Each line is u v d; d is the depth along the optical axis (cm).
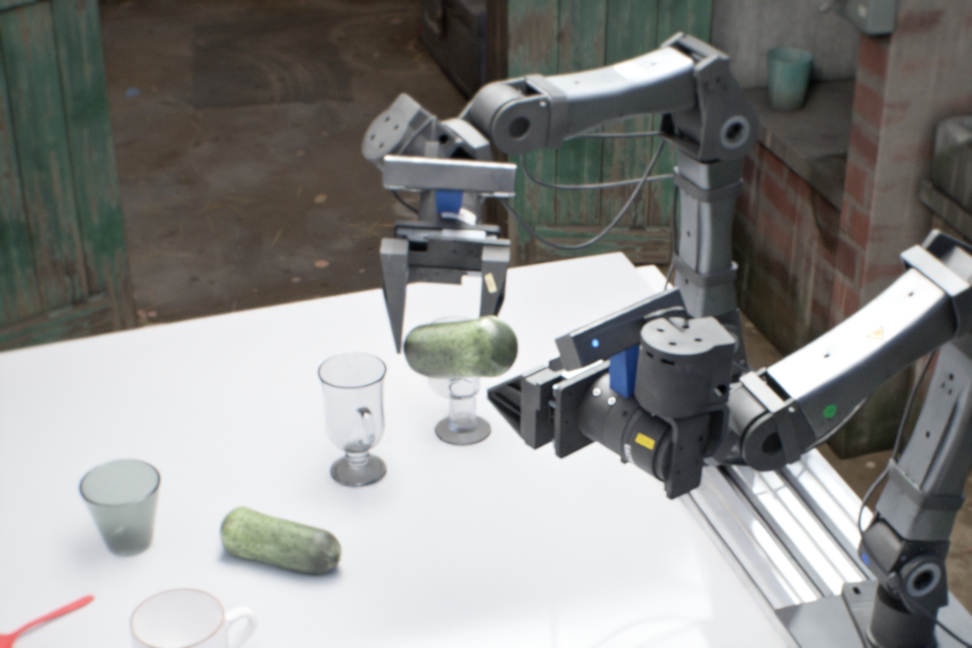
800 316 380.1
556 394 134.9
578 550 180.7
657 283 233.4
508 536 182.4
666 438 131.6
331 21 587.0
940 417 145.5
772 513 180.5
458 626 169.5
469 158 160.5
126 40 571.1
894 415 356.0
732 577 177.5
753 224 394.3
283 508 185.6
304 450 195.4
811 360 136.9
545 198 377.5
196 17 591.9
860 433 355.2
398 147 152.8
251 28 580.2
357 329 219.6
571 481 191.6
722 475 191.5
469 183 150.4
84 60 320.7
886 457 359.2
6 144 317.6
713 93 165.9
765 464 136.9
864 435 356.0
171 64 550.3
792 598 168.4
